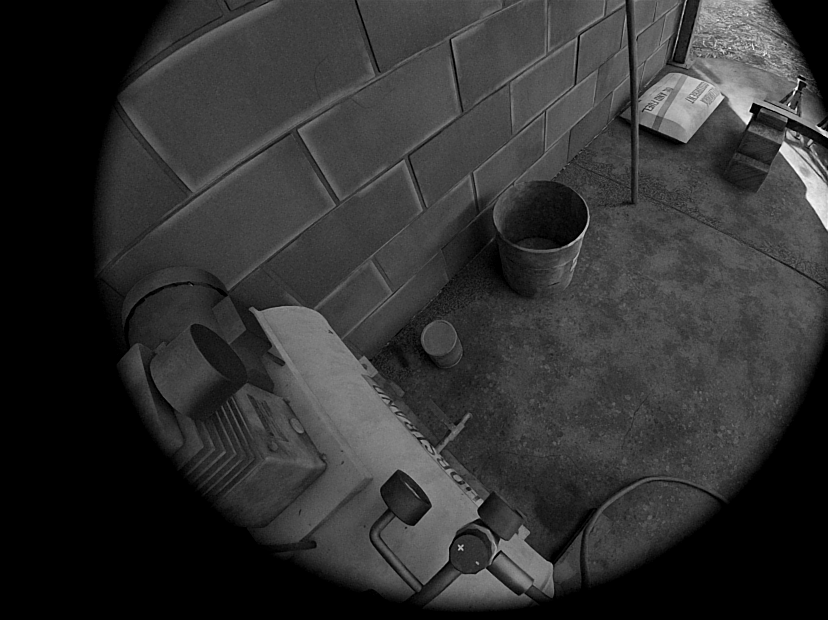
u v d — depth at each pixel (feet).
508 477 2.751
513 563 0.910
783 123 3.781
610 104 5.357
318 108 1.917
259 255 2.066
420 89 2.408
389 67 2.136
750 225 3.945
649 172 4.773
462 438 3.009
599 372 3.198
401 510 0.989
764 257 3.638
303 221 2.202
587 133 5.155
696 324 3.318
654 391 2.997
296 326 1.900
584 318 3.570
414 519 1.000
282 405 1.314
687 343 3.216
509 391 3.219
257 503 0.965
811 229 3.734
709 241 3.906
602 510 2.276
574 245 3.093
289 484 1.059
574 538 2.289
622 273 3.834
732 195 4.286
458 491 1.408
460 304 3.892
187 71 1.335
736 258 3.701
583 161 5.113
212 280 1.521
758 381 2.839
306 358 1.718
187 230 1.656
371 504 1.198
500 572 0.882
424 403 3.259
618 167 4.925
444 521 1.216
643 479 2.526
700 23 7.947
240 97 1.571
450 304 3.911
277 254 2.179
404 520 0.982
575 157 5.220
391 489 1.034
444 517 1.233
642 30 4.922
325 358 1.783
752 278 3.509
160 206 1.501
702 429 2.706
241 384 0.818
